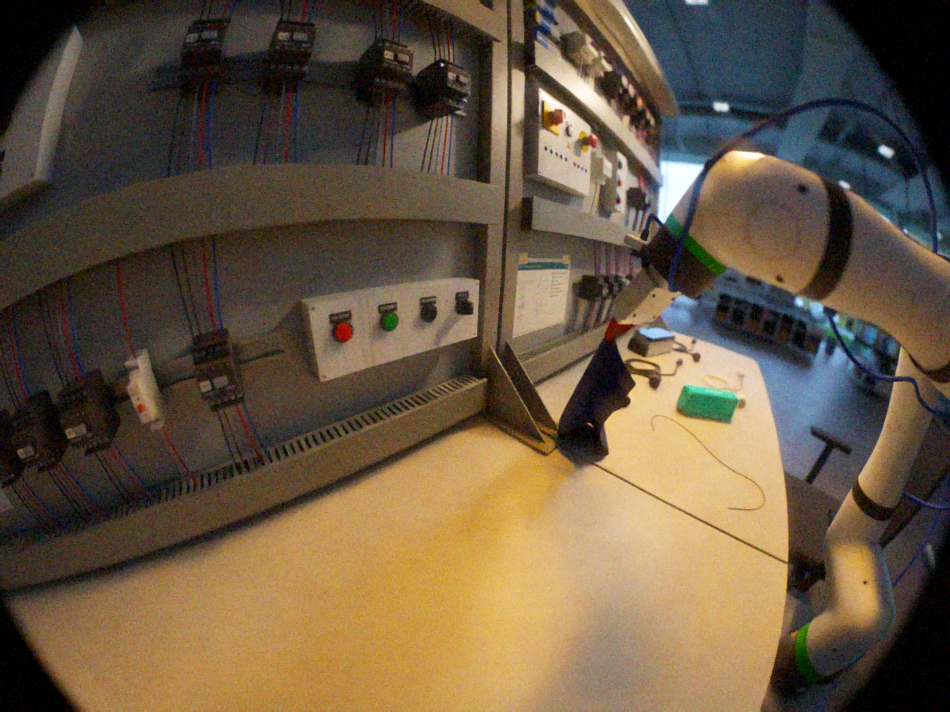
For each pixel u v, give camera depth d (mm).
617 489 441
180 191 170
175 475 275
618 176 751
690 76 3787
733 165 122
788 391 2199
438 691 178
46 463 91
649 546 328
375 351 405
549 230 576
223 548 289
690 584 254
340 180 282
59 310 118
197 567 245
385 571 313
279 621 221
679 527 347
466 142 428
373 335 394
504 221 524
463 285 476
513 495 443
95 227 114
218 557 273
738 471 430
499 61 361
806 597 417
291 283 335
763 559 240
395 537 364
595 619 245
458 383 581
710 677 126
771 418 586
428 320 441
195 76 118
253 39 156
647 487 436
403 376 515
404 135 355
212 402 256
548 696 167
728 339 4010
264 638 195
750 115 3649
